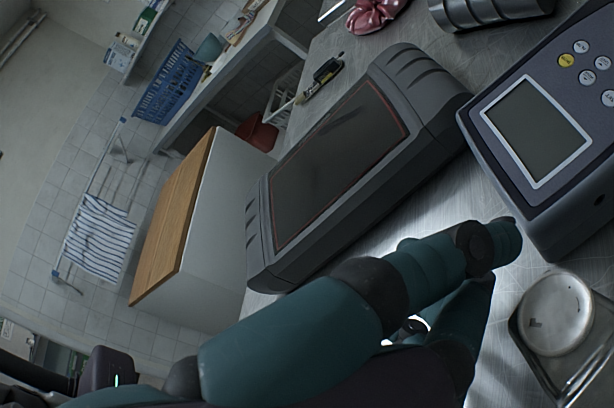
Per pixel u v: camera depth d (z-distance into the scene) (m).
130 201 2.183
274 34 1.380
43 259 1.710
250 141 2.353
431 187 0.233
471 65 0.244
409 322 0.155
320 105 0.416
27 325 1.530
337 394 0.062
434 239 0.093
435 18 0.258
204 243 1.324
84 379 0.501
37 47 1.868
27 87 1.799
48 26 1.938
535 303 0.083
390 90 0.250
